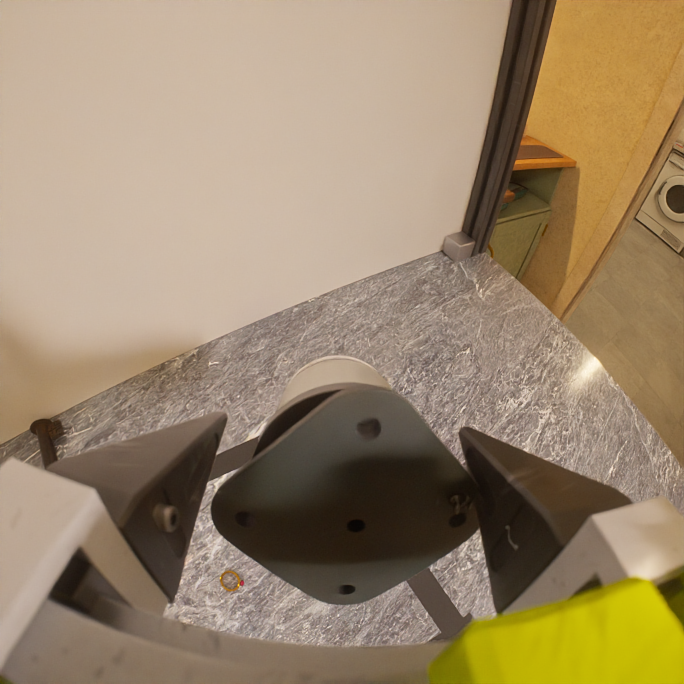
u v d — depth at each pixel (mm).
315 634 216
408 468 77
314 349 410
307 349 410
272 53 195
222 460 320
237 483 74
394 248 472
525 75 270
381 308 452
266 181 294
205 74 184
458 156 387
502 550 61
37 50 101
